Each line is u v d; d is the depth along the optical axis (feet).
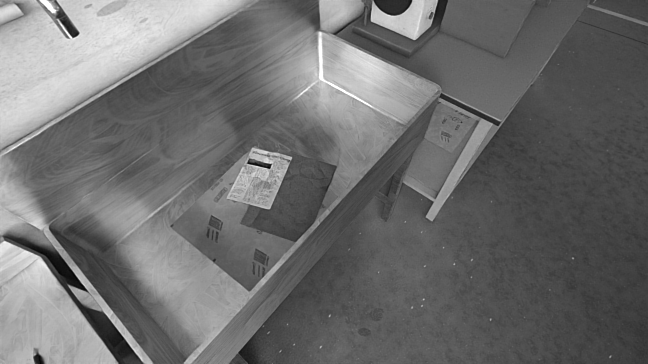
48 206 2.382
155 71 2.453
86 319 2.273
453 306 4.735
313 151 3.625
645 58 7.531
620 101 6.826
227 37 2.790
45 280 2.426
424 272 5.012
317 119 3.882
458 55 3.795
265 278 2.192
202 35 2.594
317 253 2.816
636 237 5.222
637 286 4.817
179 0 2.406
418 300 4.793
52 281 2.421
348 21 4.251
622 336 4.468
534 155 6.140
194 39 2.562
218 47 2.774
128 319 2.223
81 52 2.102
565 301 4.731
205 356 2.059
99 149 2.447
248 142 3.720
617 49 7.730
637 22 8.274
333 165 3.509
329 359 4.414
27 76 1.952
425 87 3.240
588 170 5.929
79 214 2.617
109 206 2.800
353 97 4.061
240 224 3.159
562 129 6.461
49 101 2.113
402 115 3.720
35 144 2.092
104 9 2.070
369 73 3.619
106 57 2.233
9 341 2.207
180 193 3.376
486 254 5.138
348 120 3.853
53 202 2.395
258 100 3.558
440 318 4.653
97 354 2.150
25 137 2.052
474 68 3.666
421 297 4.815
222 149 3.540
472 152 3.841
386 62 3.358
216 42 2.731
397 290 4.878
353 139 3.702
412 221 5.478
